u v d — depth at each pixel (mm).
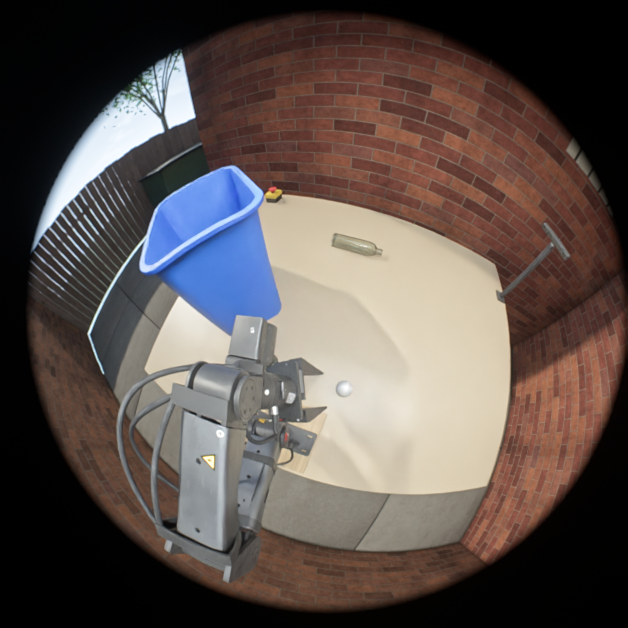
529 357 1082
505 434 968
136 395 1083
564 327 650
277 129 661
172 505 415
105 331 1352
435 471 354
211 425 120
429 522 654
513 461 649
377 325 580
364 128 572
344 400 478
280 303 566
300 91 426
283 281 647
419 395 479
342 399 479
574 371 420
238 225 255
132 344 1335
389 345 551
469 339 558
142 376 1194
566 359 551
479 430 399
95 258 1211
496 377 483
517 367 1232
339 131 623
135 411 1000
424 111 376
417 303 620
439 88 233
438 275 684
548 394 647
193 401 122
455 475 332
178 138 1656
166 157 1726
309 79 355
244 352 222
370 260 700
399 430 433
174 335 540
